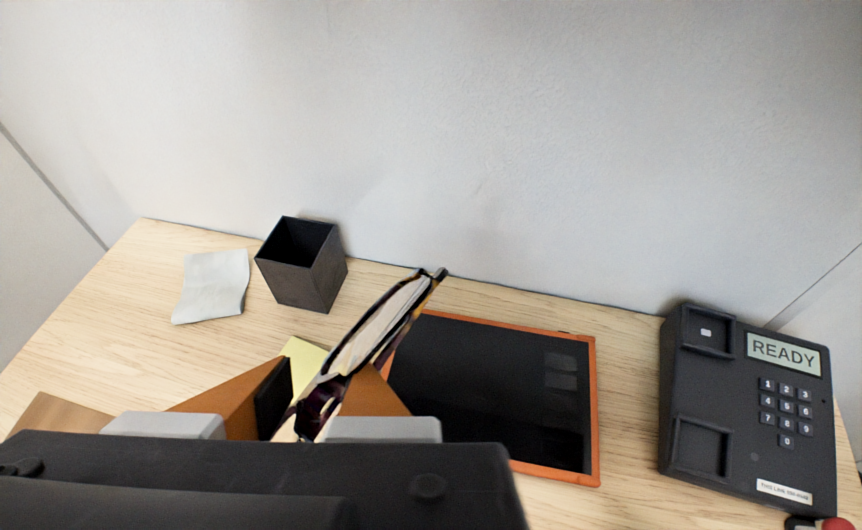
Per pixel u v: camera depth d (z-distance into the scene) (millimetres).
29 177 638
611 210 424
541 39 311
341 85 389
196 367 493
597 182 402
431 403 450
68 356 502
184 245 627
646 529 374
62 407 455
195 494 51
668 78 307
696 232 415
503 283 570
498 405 447
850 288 412
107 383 478
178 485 68
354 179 485
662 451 403
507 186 436
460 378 468
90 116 511
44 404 456
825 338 484
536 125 371
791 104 293
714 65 290
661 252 450
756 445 388
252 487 69
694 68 296
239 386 124
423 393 457
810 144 311
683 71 300
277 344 513
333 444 81
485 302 550
